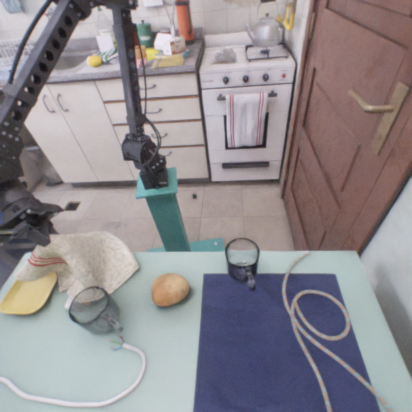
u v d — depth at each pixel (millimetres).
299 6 1262
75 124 1621
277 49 1540
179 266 611
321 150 1005
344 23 765
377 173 605
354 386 415
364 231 642
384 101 572
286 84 1379
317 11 1001
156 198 890
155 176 815
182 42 1496
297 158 1404
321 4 955
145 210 1842
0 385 460
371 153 630
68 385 451
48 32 470
